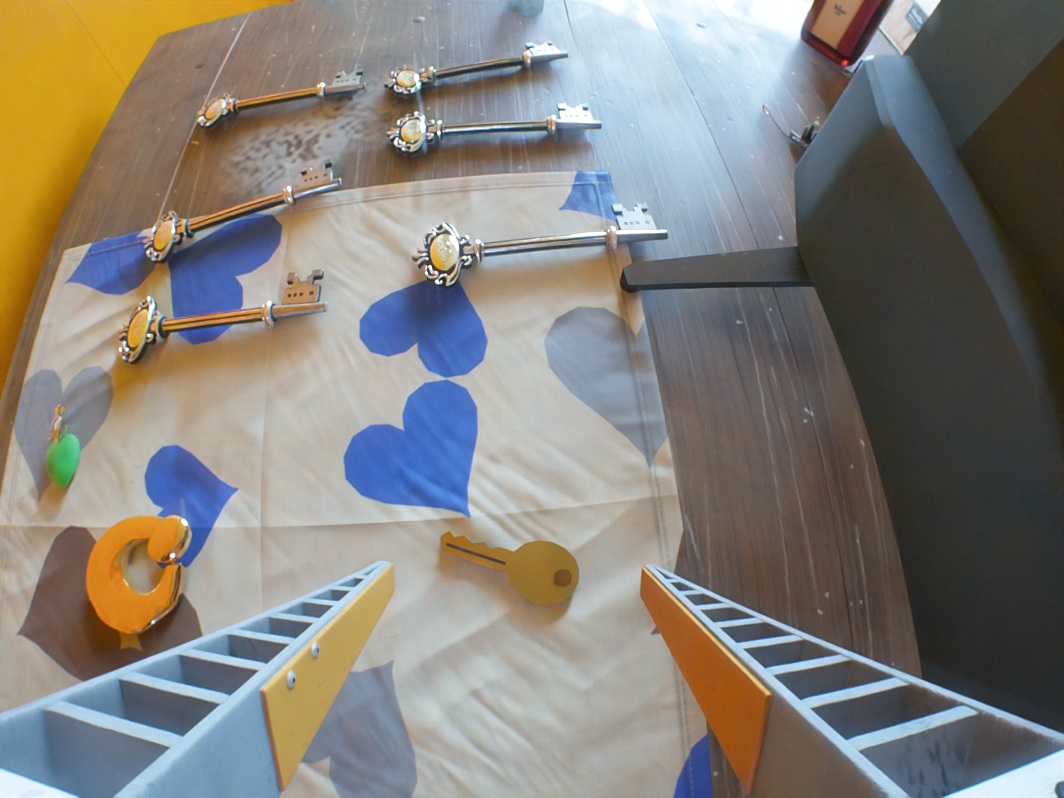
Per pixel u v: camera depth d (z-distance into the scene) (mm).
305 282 201
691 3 316
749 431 194
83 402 182
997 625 90
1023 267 93
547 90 260
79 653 144
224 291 204
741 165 247
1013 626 85
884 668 64
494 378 195
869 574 174
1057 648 73
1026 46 78
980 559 97
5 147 211
